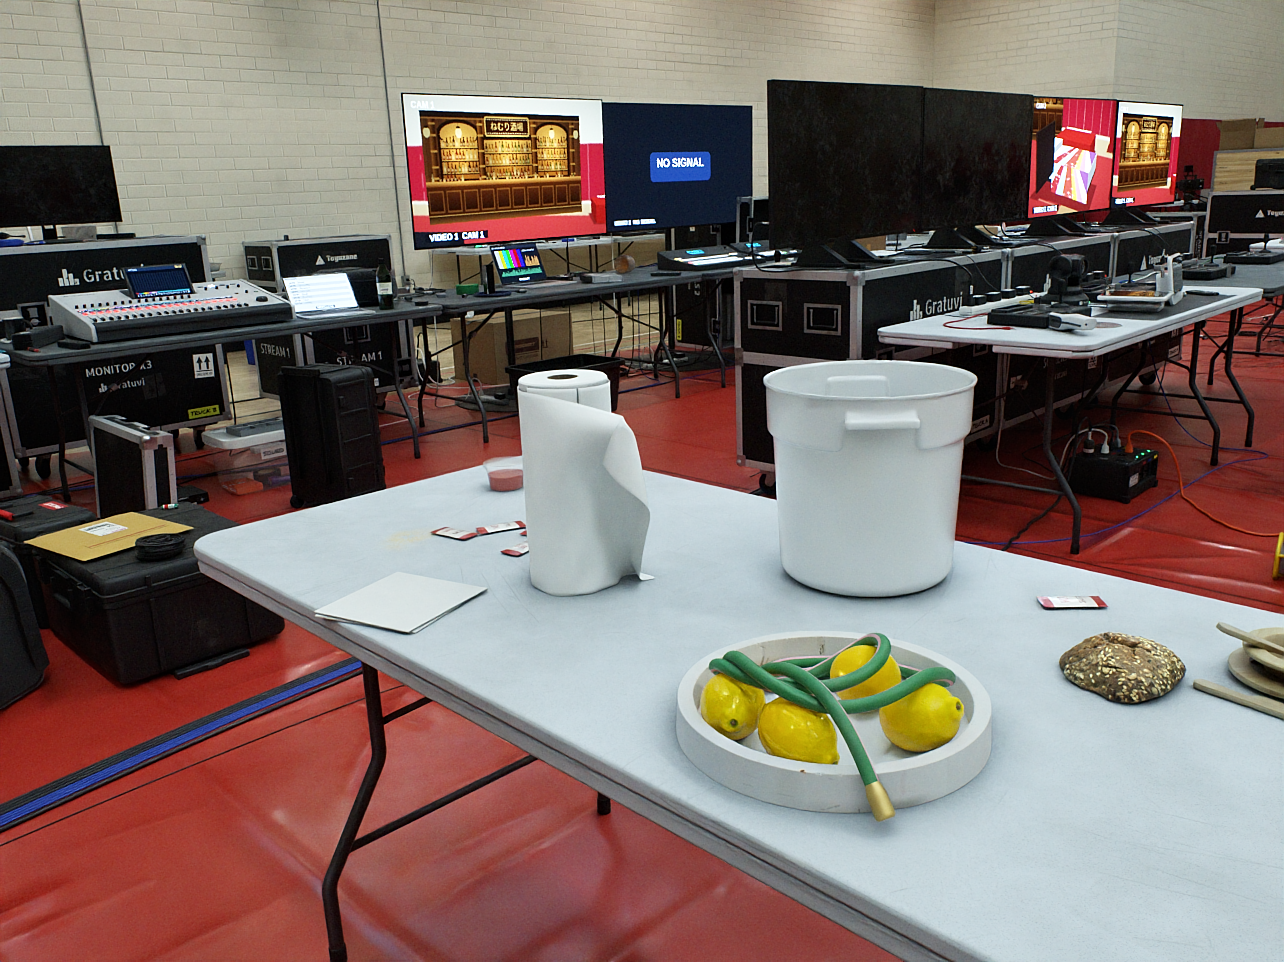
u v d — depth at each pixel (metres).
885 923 0.784
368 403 4.342
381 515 1.783
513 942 1.837
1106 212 14.869
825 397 1.264
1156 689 1.050
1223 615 1.253
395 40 9.902
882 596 1.340
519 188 6.347
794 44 13.902
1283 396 5.832
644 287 6.026
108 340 4.224
